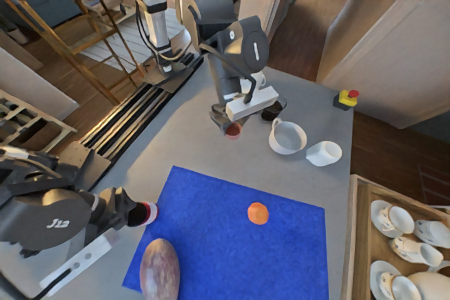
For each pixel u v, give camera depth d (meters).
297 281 0.359
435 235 0.426
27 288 0.333
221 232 0.402
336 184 0.480
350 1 2.067
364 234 0.458
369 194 0.505
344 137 0.567
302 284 0.357
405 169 1.397
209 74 0.705
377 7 1.215
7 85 1.068
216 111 0.331
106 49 2.080
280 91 0.670
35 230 0.129
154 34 0.418
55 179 0.165
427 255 0.404
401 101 1.402
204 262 0.370
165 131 0.548
